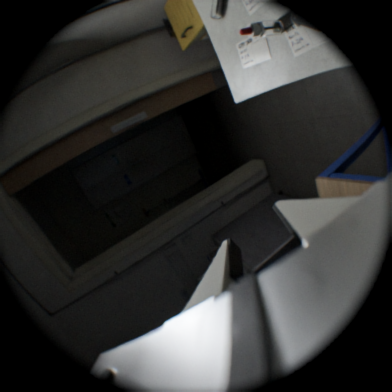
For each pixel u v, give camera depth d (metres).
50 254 1.302
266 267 1.205
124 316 1.623
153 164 2.858
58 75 1.090
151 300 1.697
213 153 2.779
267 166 1.857
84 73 1.151
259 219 1.592
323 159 1.248
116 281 1.530
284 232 1.327
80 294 1.430
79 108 1.188
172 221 1.602
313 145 1.266
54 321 1.377
